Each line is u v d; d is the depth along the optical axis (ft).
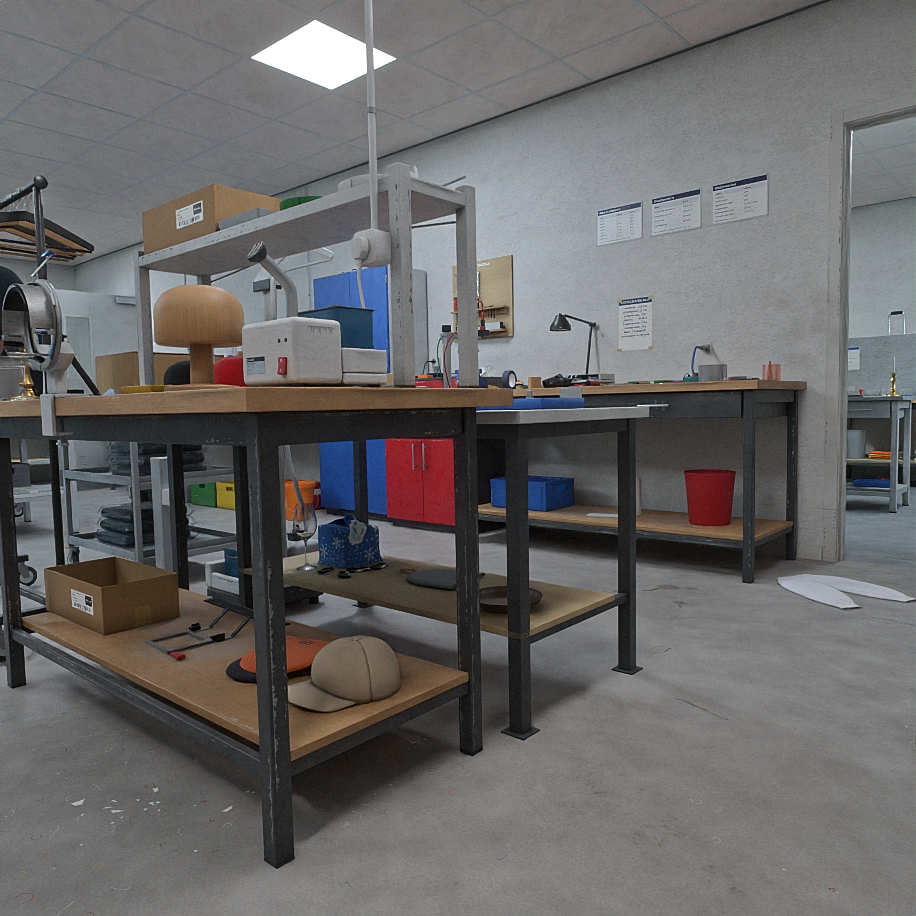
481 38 12.373
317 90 14.250
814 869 4.151
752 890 3.985
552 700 6.601
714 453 13.171
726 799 4.900
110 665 5.919
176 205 7.009
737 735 5.833
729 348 12.862
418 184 5.128
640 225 13.792
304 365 4.220
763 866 4.188
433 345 17.517
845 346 11.787
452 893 4.013
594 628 8.690
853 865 4.179
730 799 4.899
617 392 11.749
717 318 12.965
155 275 26.192
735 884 4.037
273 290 9.394
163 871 4.259
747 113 12.384
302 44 12.457
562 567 11.978
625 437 7.087
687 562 12.151
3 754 5.777
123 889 4.106
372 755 5.628
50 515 19.513
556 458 15.422
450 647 8.115
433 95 14.598
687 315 13.323
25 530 17.049
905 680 6.891
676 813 4.746
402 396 4.614
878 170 20.027
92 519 18.603
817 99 11.662
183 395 4.189
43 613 7.435
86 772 5.457
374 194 5.070
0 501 7.032
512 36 12.328
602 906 3.883
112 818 4.829
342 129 16.269
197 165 18.439
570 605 6.596
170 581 7.105
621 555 7.207
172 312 4.664
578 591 7.083
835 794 4.933
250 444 4.123
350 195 5.322
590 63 13.365
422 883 4.102
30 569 11.421
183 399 4.192
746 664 7.398
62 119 15.386
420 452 15.678
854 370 18.660
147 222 7.406
